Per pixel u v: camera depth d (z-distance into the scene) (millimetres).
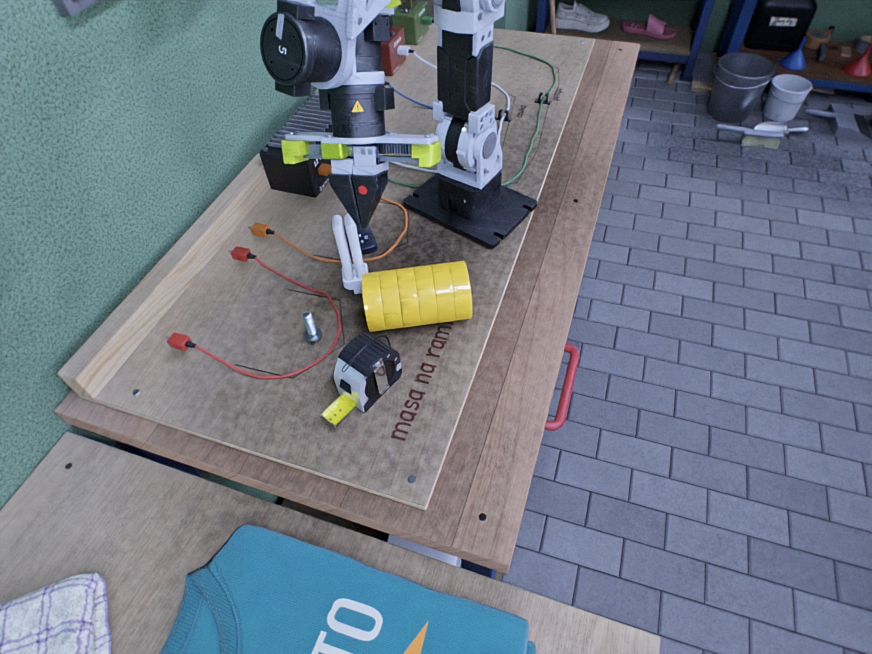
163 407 692
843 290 1930
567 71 1180
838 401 1659
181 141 818
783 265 2017
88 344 703
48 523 658
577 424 1646
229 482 1161
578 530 1452
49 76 612
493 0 636
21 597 581
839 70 2593
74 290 704
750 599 1333
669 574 1375
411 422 665
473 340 738
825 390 1684
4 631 557
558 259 844
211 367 728
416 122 1079
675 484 1519
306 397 693
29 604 571
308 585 571
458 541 587
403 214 907
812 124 2570
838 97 2705
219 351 744
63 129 641
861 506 1460
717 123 2604
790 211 2198
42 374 687
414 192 920
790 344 1795
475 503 612
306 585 571
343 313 778
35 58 593
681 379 1729
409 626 543
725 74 2468
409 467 629
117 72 691
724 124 2597
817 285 1950
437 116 770
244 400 694
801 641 1273
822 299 1909
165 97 771
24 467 693
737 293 1941
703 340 1821
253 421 674
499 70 1195
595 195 936
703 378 1728
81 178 677
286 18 459
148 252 806
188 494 674
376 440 652
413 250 852
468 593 591
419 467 628
